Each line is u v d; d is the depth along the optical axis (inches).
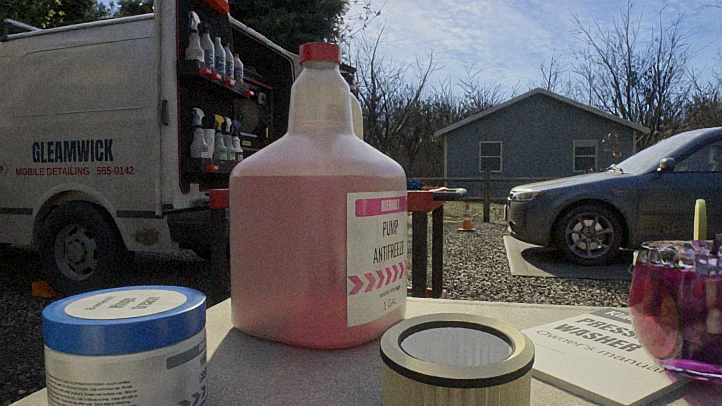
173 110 89.49
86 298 11.31
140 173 121.65
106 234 125.49
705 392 12.36
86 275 131.13
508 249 231.63
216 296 52.37
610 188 182.57
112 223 127.50
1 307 124.61
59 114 129.56
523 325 18.71
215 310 20.96
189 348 10.43
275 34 278.87
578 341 16.04
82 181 127.08
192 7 95.84
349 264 15.87
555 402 12.12
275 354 15.69
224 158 104.29
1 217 136.89
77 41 133.51
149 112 121.01
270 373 14.12
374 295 16.71
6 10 444.90
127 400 9.42
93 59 129.39
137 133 121.60
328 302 15.79
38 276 166.40
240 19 304.29
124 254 128.87
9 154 134.44
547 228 190.55
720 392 12.32
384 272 17.27
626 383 12.59
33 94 133.41
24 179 133.08
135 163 121.97
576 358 14.50
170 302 11.05
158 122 88.88
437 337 12.83
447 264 193.80
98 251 126.37
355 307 16.05
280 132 190.52
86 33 133.67
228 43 114.44
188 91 94.87
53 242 131.40
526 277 168.85
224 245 52.54
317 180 15.67
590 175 201.52
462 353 12.81
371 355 15.62
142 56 124.60
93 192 125.90
